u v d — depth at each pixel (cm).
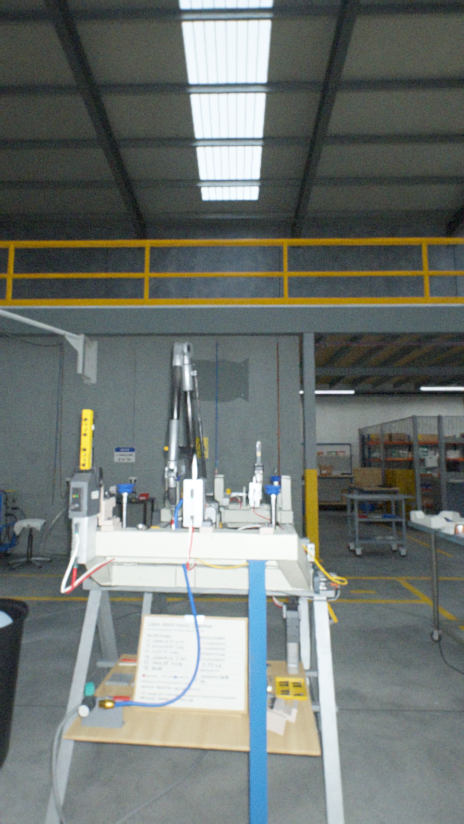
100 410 603.2
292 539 130.1
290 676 181.6
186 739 140.7
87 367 609.8
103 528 135.8
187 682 159.7
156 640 167.5
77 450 597.0
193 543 132.7
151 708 156.6
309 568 158.8
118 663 192.8
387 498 567.6
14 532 541.2
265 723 125.7
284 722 143.3
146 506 533.5
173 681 160.2
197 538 132.8
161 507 585.4
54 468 541.5
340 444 1147.0
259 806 123.1
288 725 148.2
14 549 582.4
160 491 588.1
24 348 616.1
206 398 602.3
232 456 592.0
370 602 385.3
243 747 137.3
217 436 595.7
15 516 546.4
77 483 125.5
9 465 596.3
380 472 911.0
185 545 132.9
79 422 601.7
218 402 601.4
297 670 184.0
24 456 597.4
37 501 589.6
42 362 613.1
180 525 187.3
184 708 155.8
